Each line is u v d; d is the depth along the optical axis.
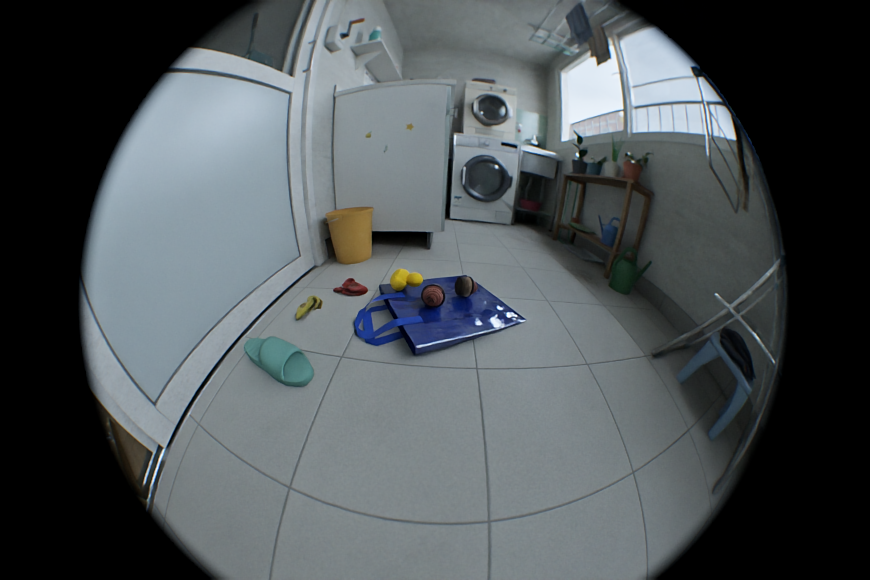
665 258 0.575
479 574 0.085
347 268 0.819
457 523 0.162
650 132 0.410
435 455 0.257
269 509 0.120
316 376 0.364
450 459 0.251
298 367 0.351
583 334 0.501
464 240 1.225
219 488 0.098
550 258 1.068
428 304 0.533
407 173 0.814
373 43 0.423
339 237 0.773
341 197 0.876
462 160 1.504
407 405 0.333
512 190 1.618
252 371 0.337
